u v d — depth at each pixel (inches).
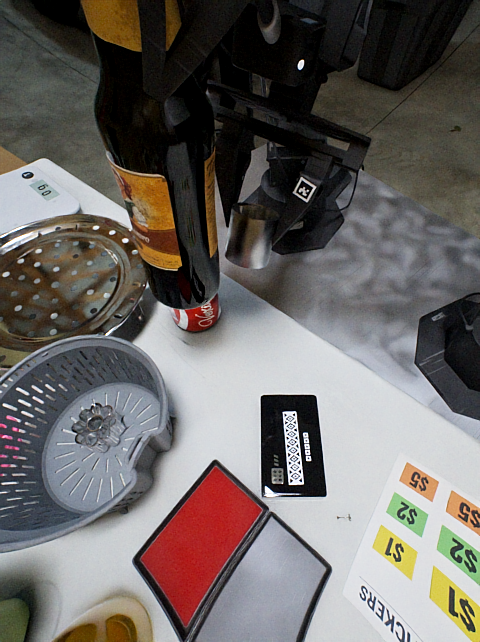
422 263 24.36
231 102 12.29
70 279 16.67
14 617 11.23
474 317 17.25
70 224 18.79
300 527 12.64
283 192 23.88
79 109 86.63
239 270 24.30
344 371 15.96
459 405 18.42
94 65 98.45
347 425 14.62
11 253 17.67
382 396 15.29
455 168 71.44
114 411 13.97
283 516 12.84
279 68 7.71
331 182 26.86
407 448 14.08
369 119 82.50
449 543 12.34
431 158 73.52
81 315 15.51
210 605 11.40
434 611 11.57
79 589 11.96
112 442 13.67
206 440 14.38
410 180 69.54
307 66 8.34
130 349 12.89
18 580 12.25
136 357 12.87
